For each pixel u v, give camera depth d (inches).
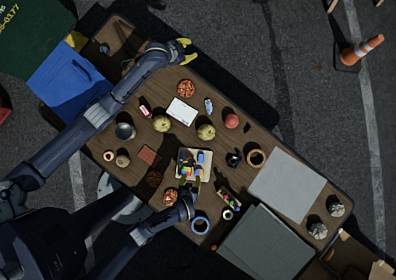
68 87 42.86
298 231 51.51
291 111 80.93
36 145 80.52
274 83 80.99
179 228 51.43
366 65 81.18
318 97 81.01
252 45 81.08
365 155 80.90
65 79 42.87
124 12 81.03
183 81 50.97
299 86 81.02
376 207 80.76
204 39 81.04
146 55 33.79
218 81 80.93
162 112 51.63
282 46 81.12
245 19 81.15
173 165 51.54
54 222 33.77
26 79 77.22
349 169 80.84
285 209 51.54
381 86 81.14
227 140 51.62
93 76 42.89
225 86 80.93
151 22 81.03
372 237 80.67
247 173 51.58
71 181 80.46
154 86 51.67
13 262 26.11
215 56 81.00
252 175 51.58
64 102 42.83
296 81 81.03
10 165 80.42
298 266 50.09
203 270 80.37
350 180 80.81
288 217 51.53
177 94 51.67
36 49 72.35
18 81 80.69
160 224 40.40
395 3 81.47
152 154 51.24
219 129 51.64
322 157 80.84
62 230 34.31
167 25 81.04
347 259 64.72
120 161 49.30
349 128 80.96
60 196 80.40
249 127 51.23
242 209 51.51
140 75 35.00
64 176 80.47
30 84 42.84
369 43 66.73
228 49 81.04
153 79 51.68
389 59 81.25
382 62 81.22
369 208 80.75
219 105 51.68
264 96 80.94
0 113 76.31
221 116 51.66
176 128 51.61
